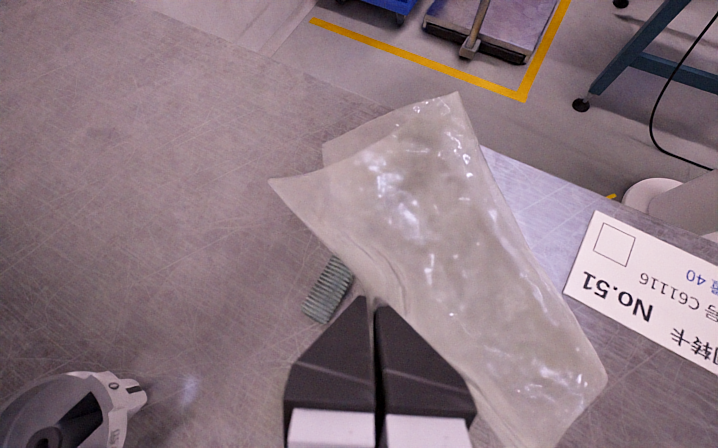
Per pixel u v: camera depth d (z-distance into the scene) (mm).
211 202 222
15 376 186
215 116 249
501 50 1185
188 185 227
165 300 198
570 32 1261
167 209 221
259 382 179
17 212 226
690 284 187
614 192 1007
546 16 1189
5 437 148
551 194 213
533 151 1073
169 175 231
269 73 263
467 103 1157
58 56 280
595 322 183
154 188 228
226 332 190
